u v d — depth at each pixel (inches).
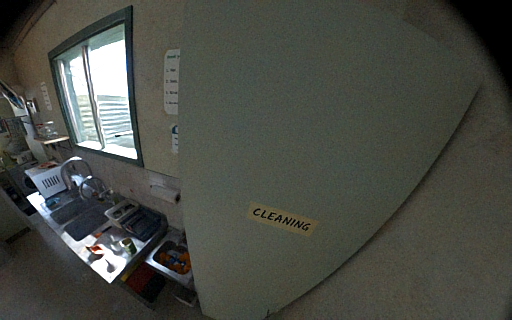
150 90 20.46
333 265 13.01
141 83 19.85
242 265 17.36
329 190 8.93
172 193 29.22
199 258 19.65
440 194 5.03
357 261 11.25
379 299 7.39
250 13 4.30
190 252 19.42
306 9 3.64
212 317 48.29
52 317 28.17
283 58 5.40
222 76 6.66
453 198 4.22
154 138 26.59
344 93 5.51
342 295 11.41
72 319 31.45
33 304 27.15
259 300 23.26
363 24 3.27
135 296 33.97
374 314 7.22
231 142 9.02
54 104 27.26
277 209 11.07
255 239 13.82
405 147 5.67
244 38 5.17
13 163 49.98
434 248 4.84
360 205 8.73
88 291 41.79
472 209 3.18
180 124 9.09
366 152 6.77
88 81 21.91
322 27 3.97
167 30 13.72
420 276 5.18
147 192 37.21
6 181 45.04
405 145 5.62
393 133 5.60
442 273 4.02
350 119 6.14
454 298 3.06
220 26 4.94
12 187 50.55
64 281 39.90
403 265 6.57
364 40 3.69
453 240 3.89
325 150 7.59
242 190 11.00
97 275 48.50
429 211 5.63
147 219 41.99
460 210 3.77
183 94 7.75
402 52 3.28
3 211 32.55
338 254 11.96
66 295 36.41
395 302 6.12
